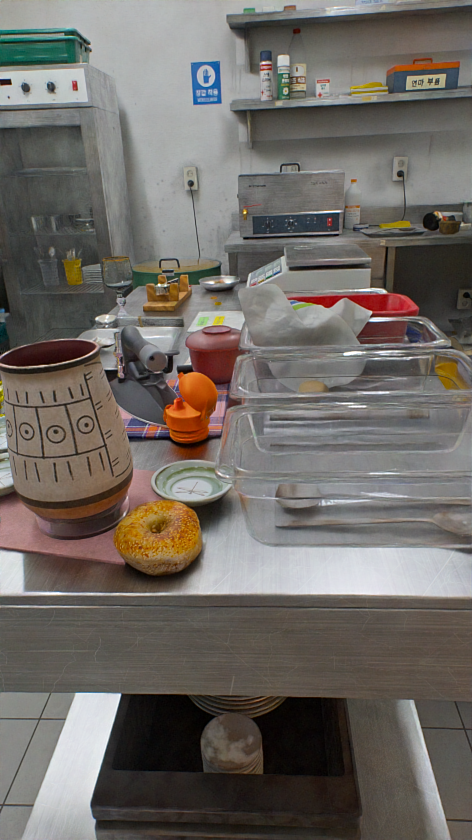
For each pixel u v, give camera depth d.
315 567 0.552
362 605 0.517
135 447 0.808
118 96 3.246
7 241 2.984
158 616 0.536
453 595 0.510
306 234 3.027
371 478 0.702
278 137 3.281
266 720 1.082
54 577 0.554
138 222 3.511
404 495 0.664
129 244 3.340
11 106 2.732
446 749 1.291
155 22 3.098
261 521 0.626
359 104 3.194
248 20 2.849
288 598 0.518
